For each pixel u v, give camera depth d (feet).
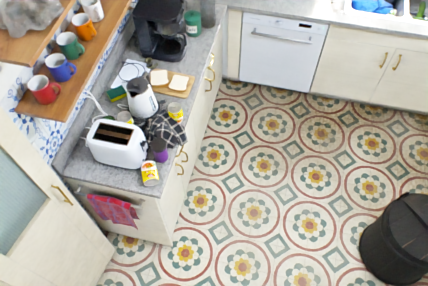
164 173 6.521
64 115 5.065
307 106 10.885
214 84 9.979
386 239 7.358
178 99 7.337
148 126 6.830
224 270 8.567
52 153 6.272
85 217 6.889
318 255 8.713
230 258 8.703
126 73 7.692
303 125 10.552
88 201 7.517
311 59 9.659
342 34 8.806
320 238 8.915
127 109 7.230
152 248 8.843
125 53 7.978
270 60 10.027
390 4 9.205
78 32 5.628
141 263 8.670
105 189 6.720
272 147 10.201
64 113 5.082
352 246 8.809
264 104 10.941
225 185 9.645
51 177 5.519
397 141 10.249
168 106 6.847
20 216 5.765
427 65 8.960
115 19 6.012
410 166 9.856
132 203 6.994
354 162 9.937
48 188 5.545
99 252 8.003
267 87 11.261
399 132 10.395
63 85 5.331
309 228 9.042
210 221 9.161
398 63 8.933
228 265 8.623
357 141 10.264
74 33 5.861
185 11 8.624
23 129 5.419
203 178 9.753
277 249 8.795
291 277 8.471
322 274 8.496
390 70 9.349
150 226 7.918
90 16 5.876
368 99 10.366
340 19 8.426
